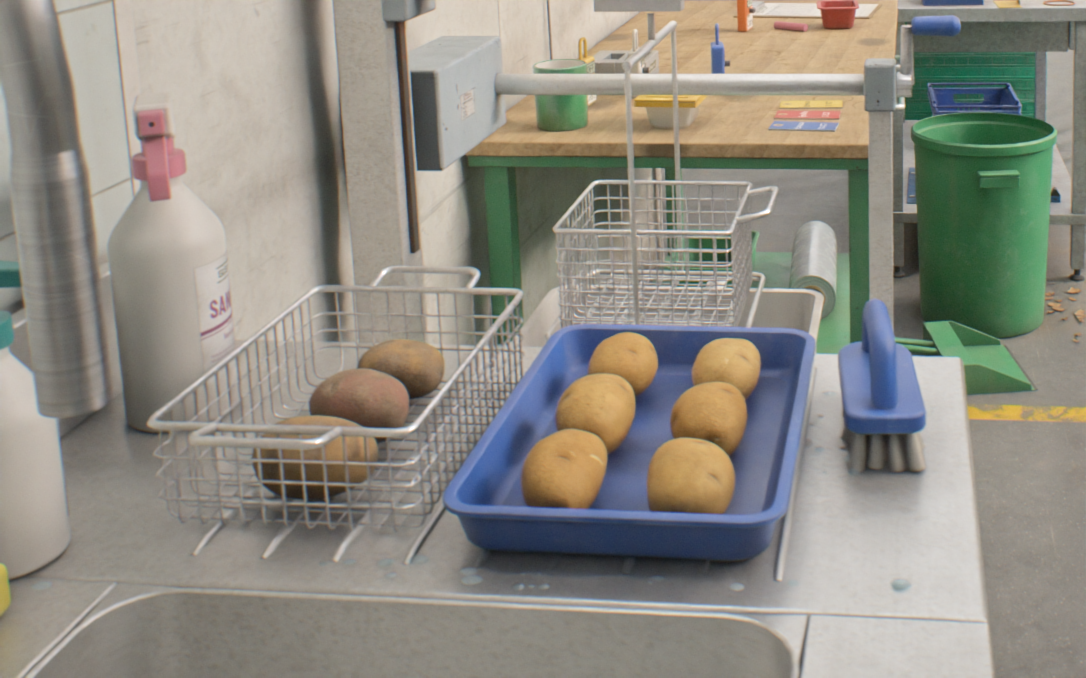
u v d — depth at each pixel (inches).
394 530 31.77
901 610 28.75
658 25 116.37
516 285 77.68
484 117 65.45
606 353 38.26
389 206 57.07
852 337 75.51
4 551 30.37
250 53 51.65
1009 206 130.19
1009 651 83.51
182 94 46.81
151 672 30.16
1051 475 105.53
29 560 30.75
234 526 32.80
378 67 56.04
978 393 120.53
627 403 35.48
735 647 28.76
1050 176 133.85
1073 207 147.61
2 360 30.70
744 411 35.30
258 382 41.30
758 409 38.06
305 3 56.37
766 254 133.99
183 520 32.48
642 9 55.06
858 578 29.99
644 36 110.61
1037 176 131.14
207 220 38.26
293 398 39.44
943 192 131.68
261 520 32.68
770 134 75.47
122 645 29.75
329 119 58.67
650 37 55.57
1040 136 138.58
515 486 33.94
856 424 34.36
